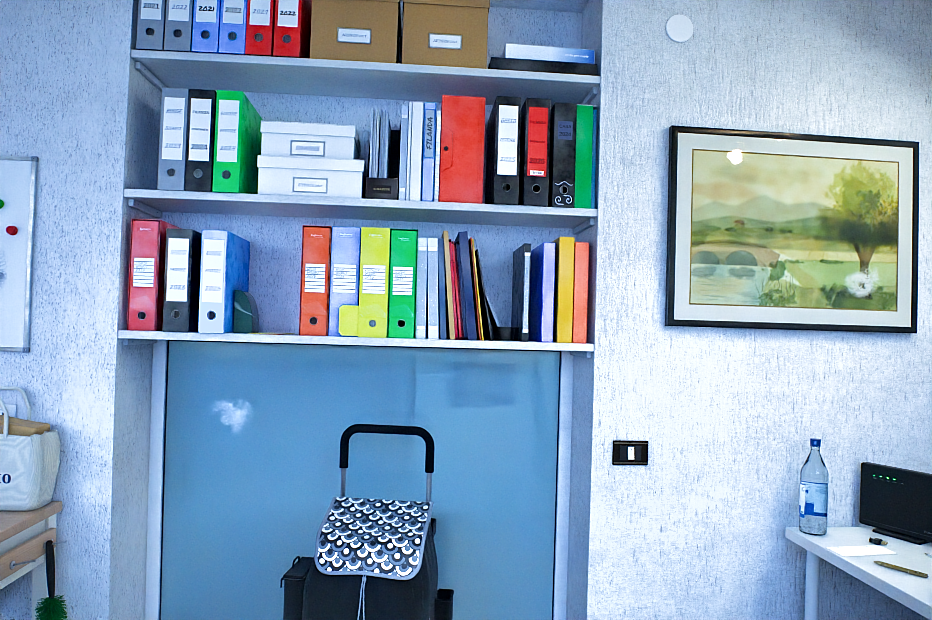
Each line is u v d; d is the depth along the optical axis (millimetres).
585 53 2148
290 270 2314
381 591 1893
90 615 1972
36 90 1984
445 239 2091
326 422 2332
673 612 2118
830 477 2169
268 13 2041
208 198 2025
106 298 1992
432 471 2143
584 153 2129
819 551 1938
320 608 1893
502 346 2092
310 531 2321
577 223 2275
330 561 1934
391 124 2351
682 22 2147
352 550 1930
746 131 2136
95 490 1980
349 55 2079
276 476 2314
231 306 2090
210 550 2292
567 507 2380
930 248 2213
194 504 2290
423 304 2092
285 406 2321
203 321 2010
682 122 2147
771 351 2160
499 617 2370
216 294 2015
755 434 2151
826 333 2176
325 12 2074
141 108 2111
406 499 2350
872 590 2175
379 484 2343
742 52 2168
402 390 2355
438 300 2173
